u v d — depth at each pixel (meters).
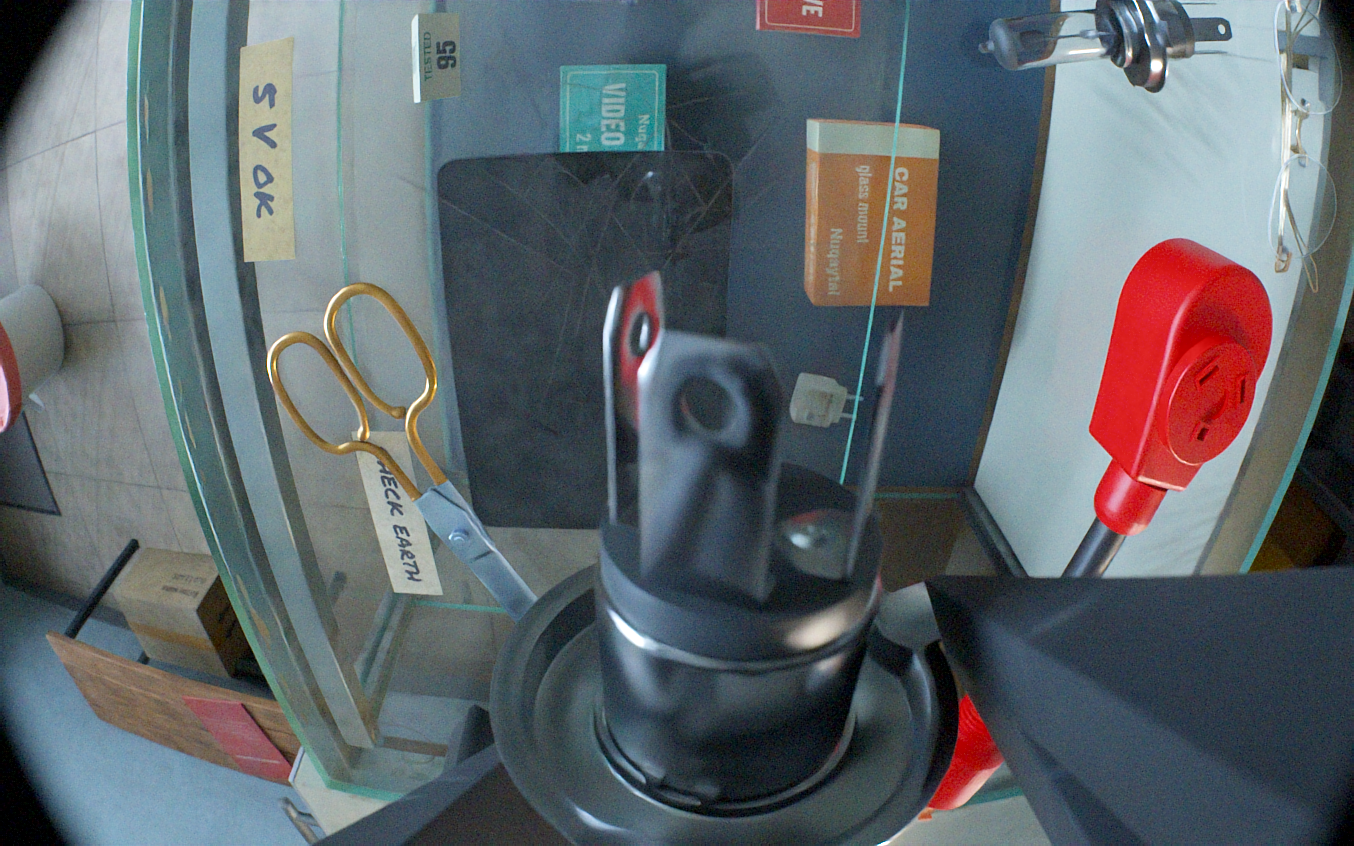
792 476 0.059
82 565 1.466
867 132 0.490
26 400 0.983
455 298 0.385
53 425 1.231
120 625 1.499
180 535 1.410
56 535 1.409
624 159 0.353
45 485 1.314
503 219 0.364
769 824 0.051
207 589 1.332
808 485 0.057
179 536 1.411
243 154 0.182
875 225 0.527
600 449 0.437
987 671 0.051
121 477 1.319
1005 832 0.421
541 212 0.364
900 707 0.063
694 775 0.051
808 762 0.052
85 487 1.329
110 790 1.017
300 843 1.114
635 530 0.051
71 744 1.071
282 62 0.169
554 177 0.355
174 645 1.325
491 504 0.453
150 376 1.197
